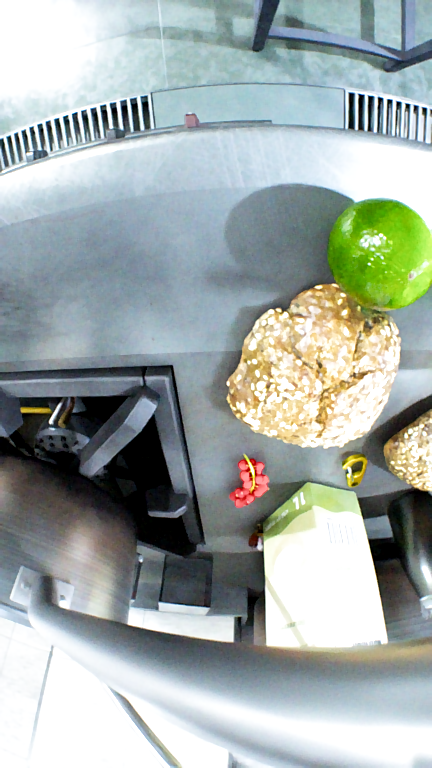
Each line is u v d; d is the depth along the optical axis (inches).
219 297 6.89
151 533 13.73
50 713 13.87
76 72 22.44
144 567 19.54
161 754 3.50
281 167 4.99
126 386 8.26
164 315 7.27
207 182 5.30
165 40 20.49
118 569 8.77
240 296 6.83
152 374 8.09
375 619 7.53
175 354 7.97
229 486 11.74
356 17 16.37
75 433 12.31
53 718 13.59
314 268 6.25
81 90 23.94
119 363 8.27
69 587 6.74
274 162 4.95
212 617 20.38
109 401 27.88
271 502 12.40
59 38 19.34
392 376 6.47
